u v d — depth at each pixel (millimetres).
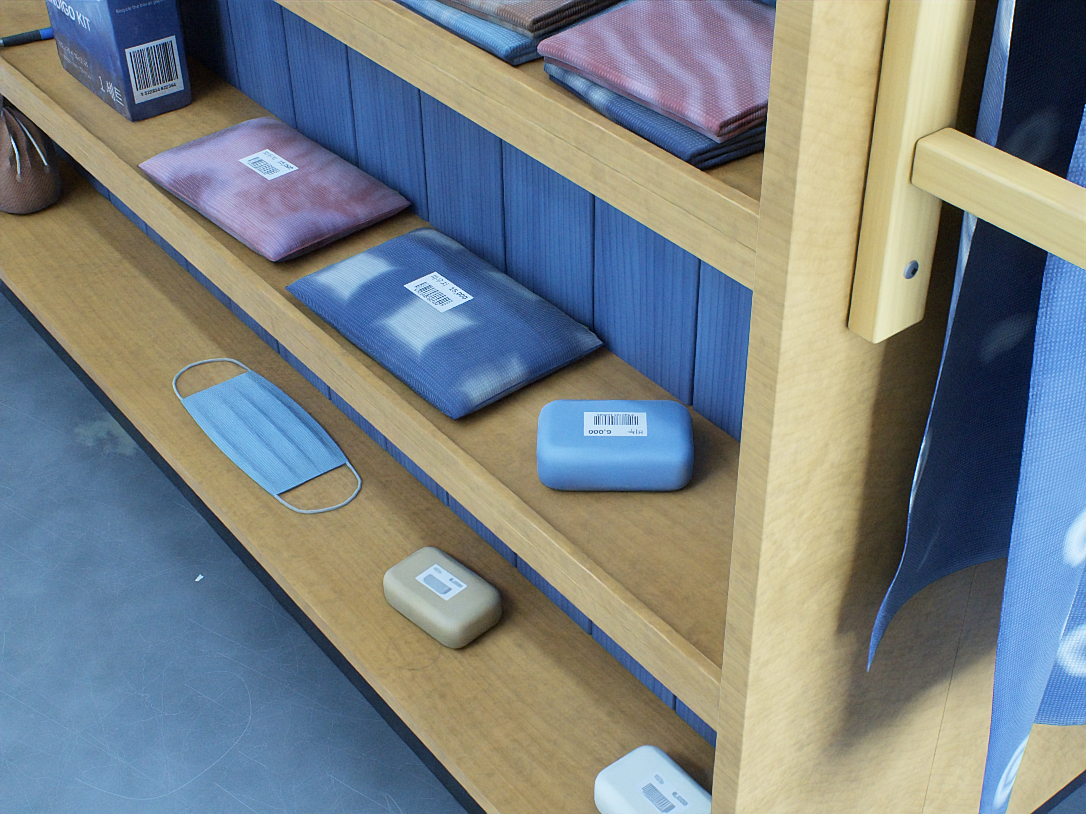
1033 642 652
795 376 597
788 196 544
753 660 688
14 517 1430
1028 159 615
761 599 666
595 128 631
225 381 1428
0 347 1656
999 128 586
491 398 919
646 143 616
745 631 681
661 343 927
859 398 635
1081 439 588
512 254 1030
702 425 914
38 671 1272
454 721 1094
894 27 521
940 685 836
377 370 965
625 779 1012
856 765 817
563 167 662
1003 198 519
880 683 786
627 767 1020
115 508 1438
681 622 782
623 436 858
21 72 1333
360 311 974
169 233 1119
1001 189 519
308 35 1151
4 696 1250
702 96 629
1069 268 539
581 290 977
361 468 1326
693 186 593
